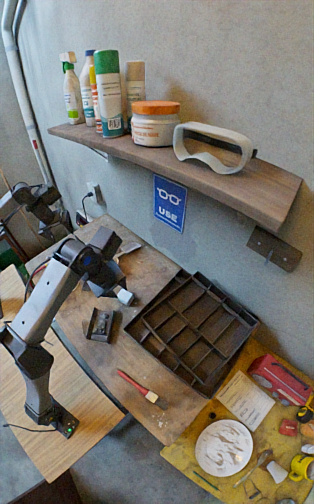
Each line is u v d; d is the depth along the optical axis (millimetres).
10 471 580
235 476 351
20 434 370
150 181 653
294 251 389
